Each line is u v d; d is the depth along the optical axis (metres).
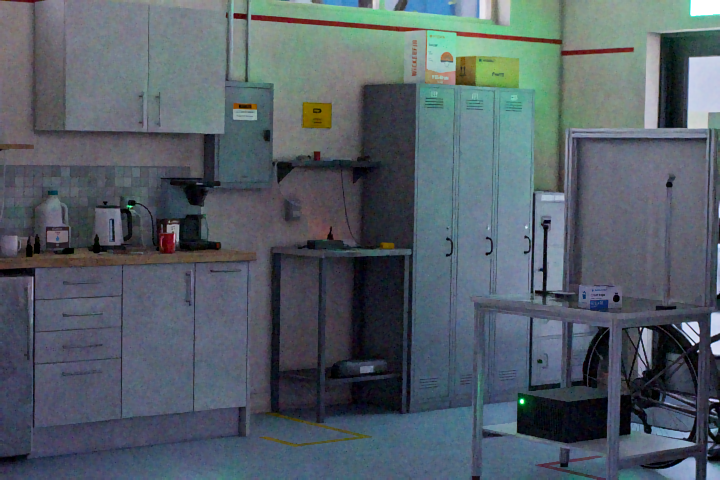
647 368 7.216
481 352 6.948
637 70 9.508
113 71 7.672
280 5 8.797
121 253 7.555
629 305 6.636
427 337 8.808
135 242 8.164
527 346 9.290
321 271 8.344
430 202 8.771
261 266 8.661
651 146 6.918
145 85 7.786
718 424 6.876
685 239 6.779
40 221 7.649
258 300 8.661
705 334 6.640
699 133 6.663
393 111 8.822
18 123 7.729
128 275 7.490
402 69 9.204
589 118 9.820
